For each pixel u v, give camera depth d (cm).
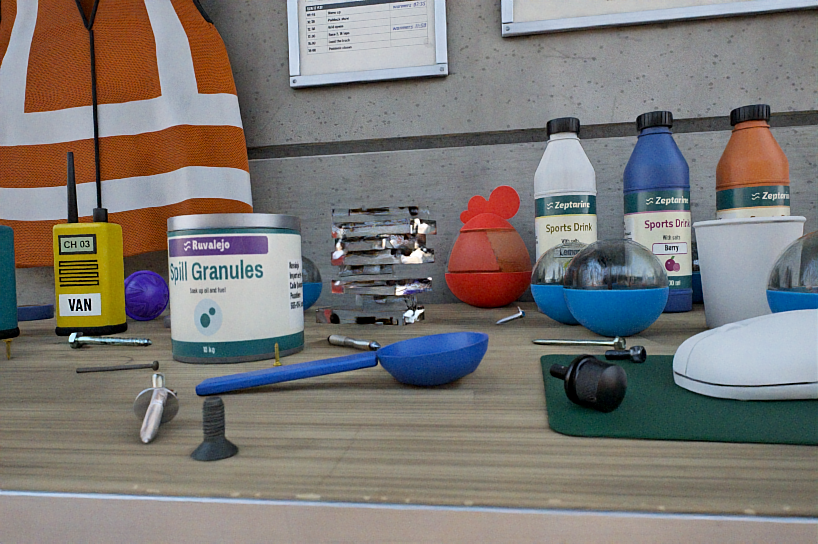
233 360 37.2
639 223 59.9
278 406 25.7
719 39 75.3
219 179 80.4
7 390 31.1
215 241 36.9
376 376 31.7
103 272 55.0
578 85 78.1
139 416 22.9
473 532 15.1
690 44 75.8
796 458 17.4
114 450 20.2
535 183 63.0
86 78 82.3
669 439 19.5
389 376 31.6
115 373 35.1
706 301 45.4
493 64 79.8
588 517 14.6
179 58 80.0
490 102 80.0
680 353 26.4
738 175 58.3
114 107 81.9
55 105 83.5
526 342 42.3
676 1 75.4
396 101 82.0
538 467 17.3
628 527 14.5
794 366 23.1
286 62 84.3
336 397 27.1
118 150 81.7
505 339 44.2
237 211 80.4
